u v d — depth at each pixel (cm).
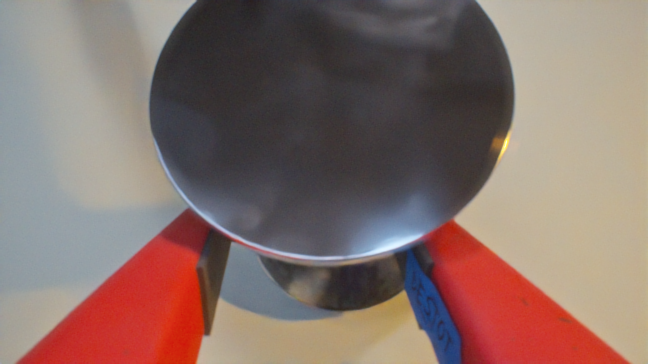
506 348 5.2
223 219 7.0
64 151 18.2
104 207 17.2
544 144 17.1
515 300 6.1
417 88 7.6
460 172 7.1
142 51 19.7
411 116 7.5
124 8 20.7
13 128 18.7
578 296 15.1
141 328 5.4
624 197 16.2
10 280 16.4
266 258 15.0
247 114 7.7
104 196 17.4
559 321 5.7
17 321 15.9
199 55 8.2
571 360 5.0
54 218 17.2
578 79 18.0
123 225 16.9
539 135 17.2
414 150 7.3
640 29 18.6
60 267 16.5
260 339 15.2
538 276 15.4
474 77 7.7
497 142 7.2
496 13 19.3
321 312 15.4
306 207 7.0
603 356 5.1
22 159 18.2
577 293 15.1
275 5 8.5
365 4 8.3
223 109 7.7
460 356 5.9
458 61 7.8
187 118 7.7
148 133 18.2
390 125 7.4
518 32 18.9
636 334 14.5
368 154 7.3
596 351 5.2
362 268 14.0
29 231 17.1
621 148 16.8
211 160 7.4
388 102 7.6
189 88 7.9
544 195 16.4
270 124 7.6
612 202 16.1
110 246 16.7
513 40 18.8
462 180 7.0
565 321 5.7
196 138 7.6
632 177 16.4
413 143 7.3
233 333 15.3
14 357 15.4
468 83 7.6
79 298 16.0
